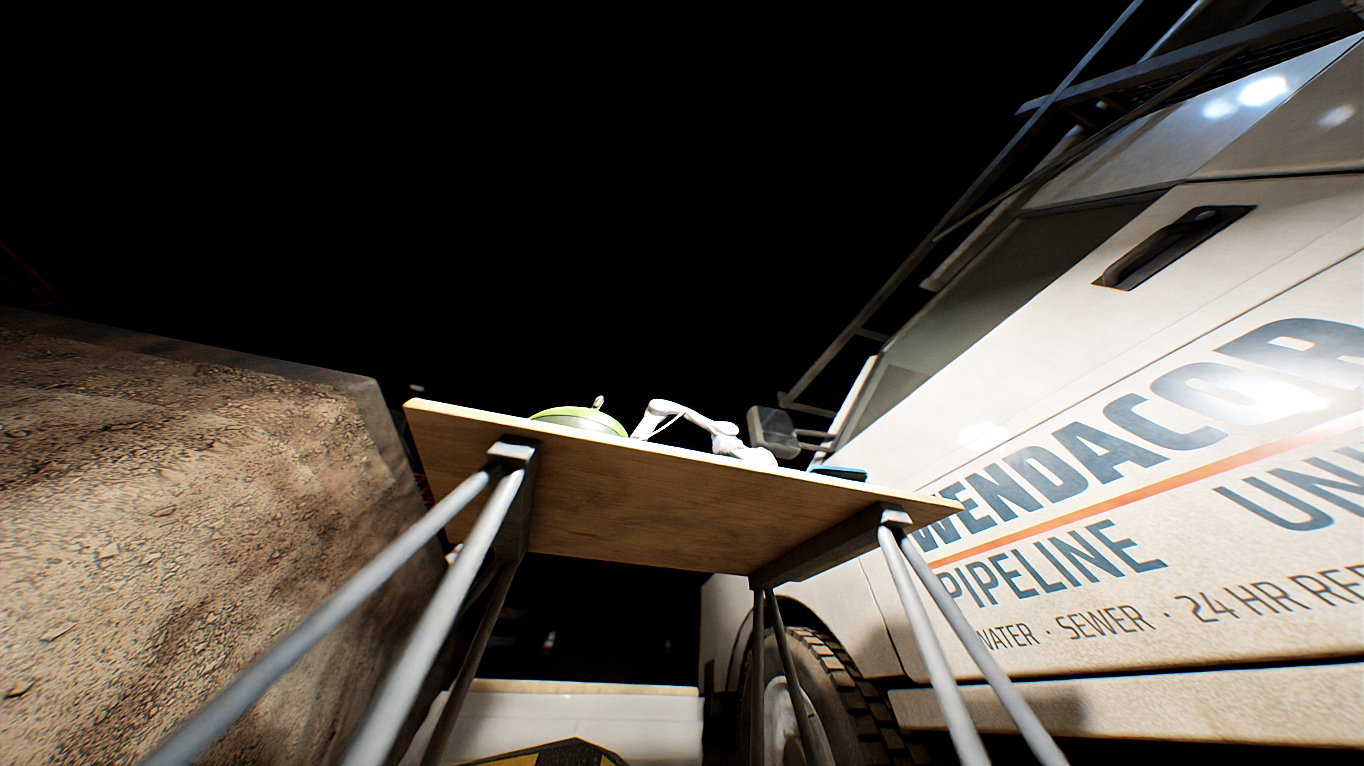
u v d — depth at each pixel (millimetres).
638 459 427
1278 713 373
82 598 504
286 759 961
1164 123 750
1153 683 454
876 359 1489
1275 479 424
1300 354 441
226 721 181
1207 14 946
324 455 899
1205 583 441
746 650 1754
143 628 593
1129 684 472
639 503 515
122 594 556
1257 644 394
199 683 695
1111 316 646
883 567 900
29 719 446
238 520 724
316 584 1053
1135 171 747
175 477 613
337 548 1113
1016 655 586
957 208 1247
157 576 603
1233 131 595
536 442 392
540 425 394
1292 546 397
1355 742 335
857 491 477
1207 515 460
